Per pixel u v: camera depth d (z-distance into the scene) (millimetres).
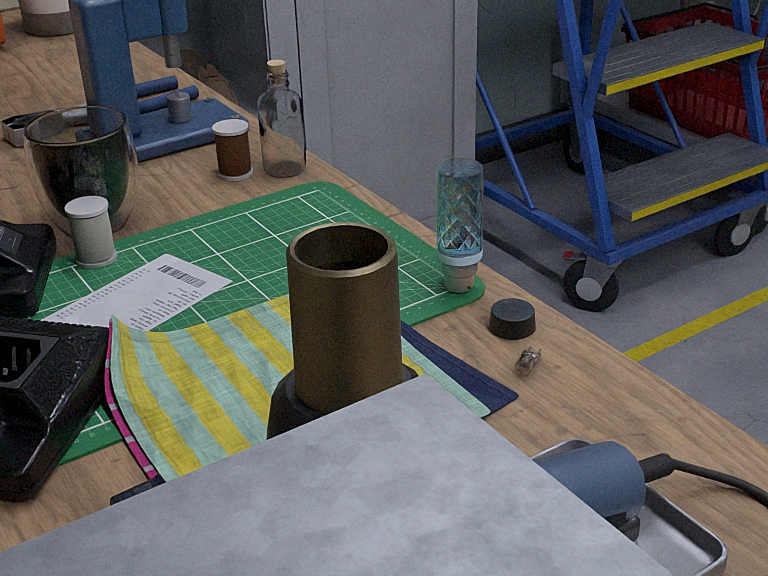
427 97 2268
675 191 2190
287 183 923
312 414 381
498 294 753
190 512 226
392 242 366
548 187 2862
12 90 1151
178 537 219
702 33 2323
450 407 255
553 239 2608
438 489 230
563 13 2070
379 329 365
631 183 2229
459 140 2361
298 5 1990
